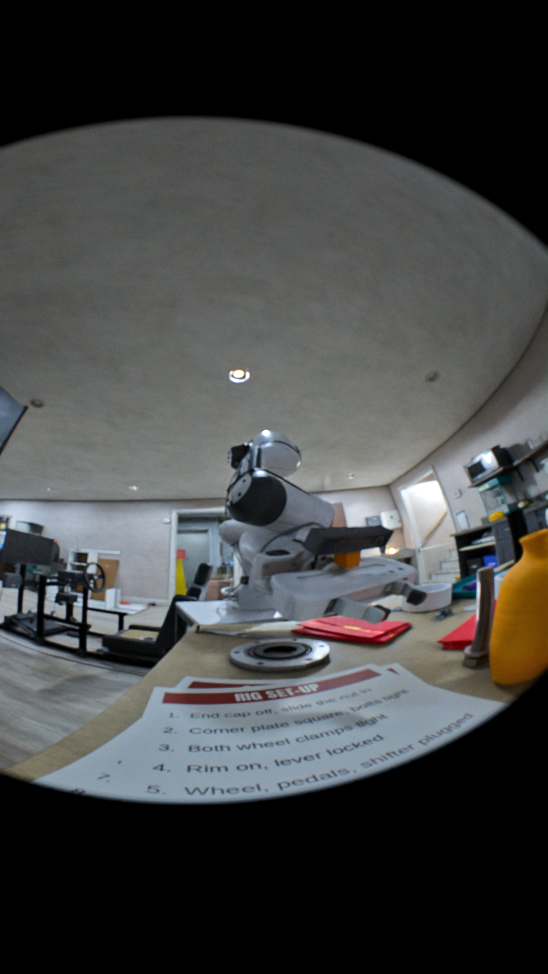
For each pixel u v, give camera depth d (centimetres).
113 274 85.6
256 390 174.4
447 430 201.1
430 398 157.8
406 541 305.0
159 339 131.5
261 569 26.1
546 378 53.3
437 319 83.6
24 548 174.1
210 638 29.9
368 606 14.4
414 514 309.7
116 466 309.2
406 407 175.2
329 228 48.3
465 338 87.8
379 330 107.0
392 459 278.0
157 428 226.4
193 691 11.8
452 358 109.6
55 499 479.9
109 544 408.0
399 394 160.7
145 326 121.6
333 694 7.9
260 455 46.5
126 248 70.1
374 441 236.2
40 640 104.0
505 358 84.7
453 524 201.7
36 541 190.8
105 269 81.8
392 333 106.5
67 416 206.5
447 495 222.2
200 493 408.0
